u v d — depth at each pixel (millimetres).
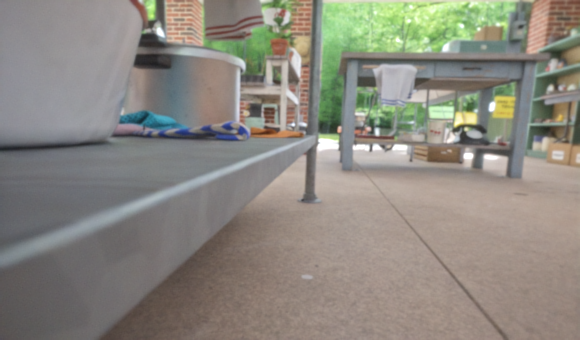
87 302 67
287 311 490
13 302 51
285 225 927
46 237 58
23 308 52
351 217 1037
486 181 1965
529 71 2071
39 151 207
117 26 249
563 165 3329
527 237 892
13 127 195
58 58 206
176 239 106
